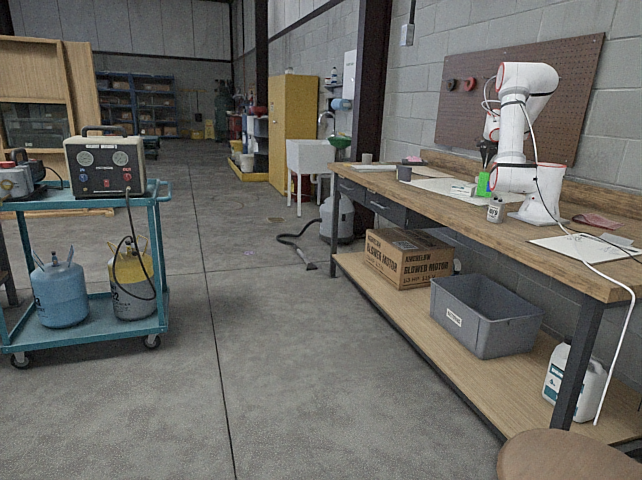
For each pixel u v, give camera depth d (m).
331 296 2.923
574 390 1.224
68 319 2.158
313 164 4.721
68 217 4.518
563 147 2.037
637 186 1.744
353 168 2.718
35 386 1.928
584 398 1.515
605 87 1.846
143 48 12.610
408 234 2.867
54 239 3.834
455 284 2.306
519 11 2.270
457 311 2.034
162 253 2.538
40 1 11.482
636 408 1.646
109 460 1.555
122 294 2.193
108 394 1.892
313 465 1.564
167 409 1.815
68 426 1.705
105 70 12.339
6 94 4.099
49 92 4.204
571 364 1.215
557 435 0.935
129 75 12.018
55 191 2.142
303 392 1.951
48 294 2.082
